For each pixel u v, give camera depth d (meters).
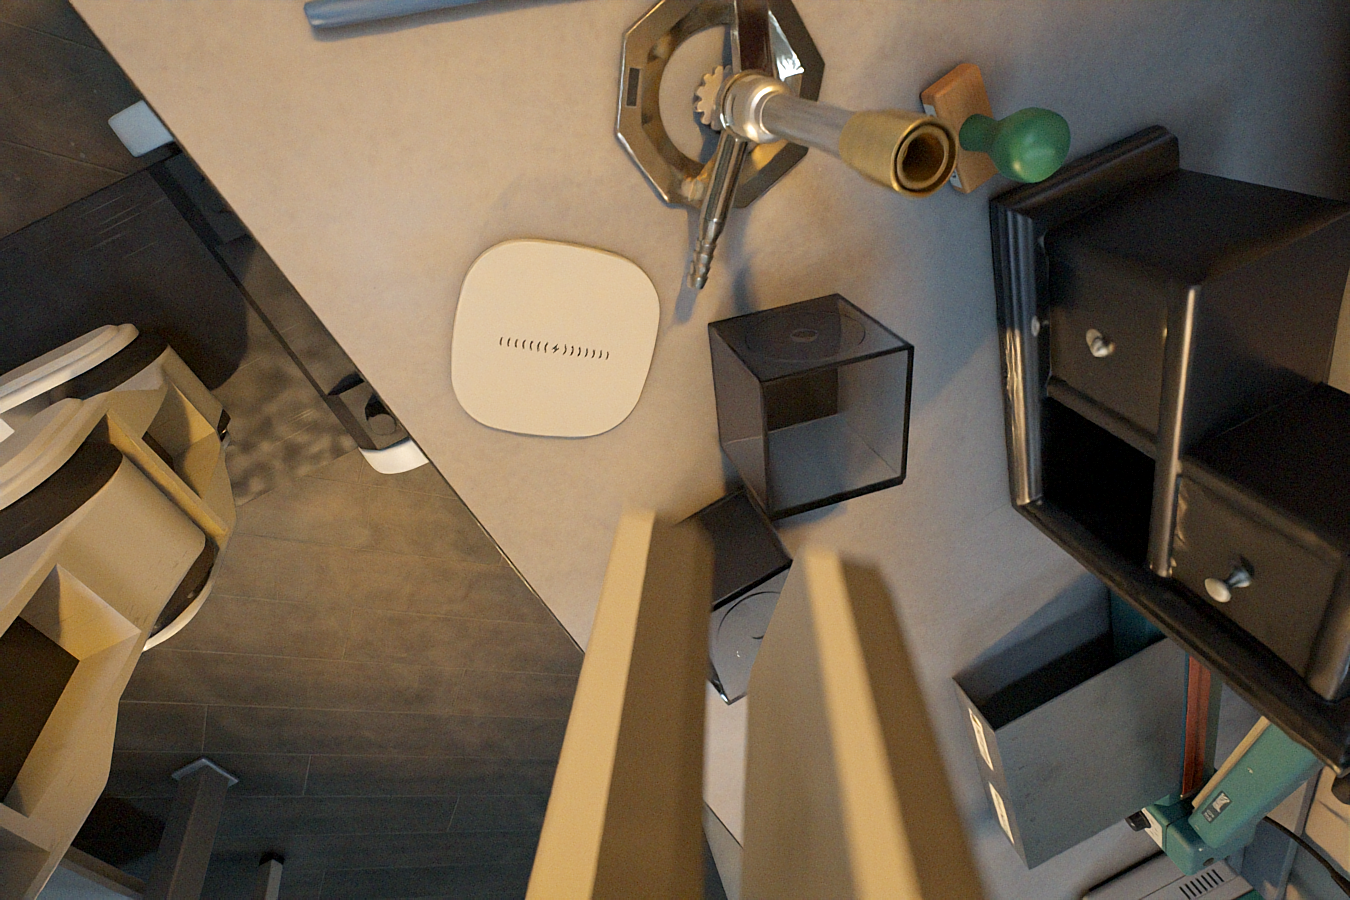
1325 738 0.339
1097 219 0.382
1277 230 0.324
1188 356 0.334
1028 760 0.610
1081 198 0.387
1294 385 0.367
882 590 0.063
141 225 0.910
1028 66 0.364
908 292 0.412
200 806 1.511
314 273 0.321
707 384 0.407
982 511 0.523
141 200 0.896
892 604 0.063
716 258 0.370
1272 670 0.366
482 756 1.827
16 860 0.464
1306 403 0.366
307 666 1.538
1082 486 0.496
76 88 0.954
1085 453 0.493
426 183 0.316
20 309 0.919
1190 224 0.350
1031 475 0.492
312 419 1.098
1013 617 0.601
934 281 0.413
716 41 0.319
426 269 0.334
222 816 1.690
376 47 0.286
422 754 1.766
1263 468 0.345
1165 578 0.422
